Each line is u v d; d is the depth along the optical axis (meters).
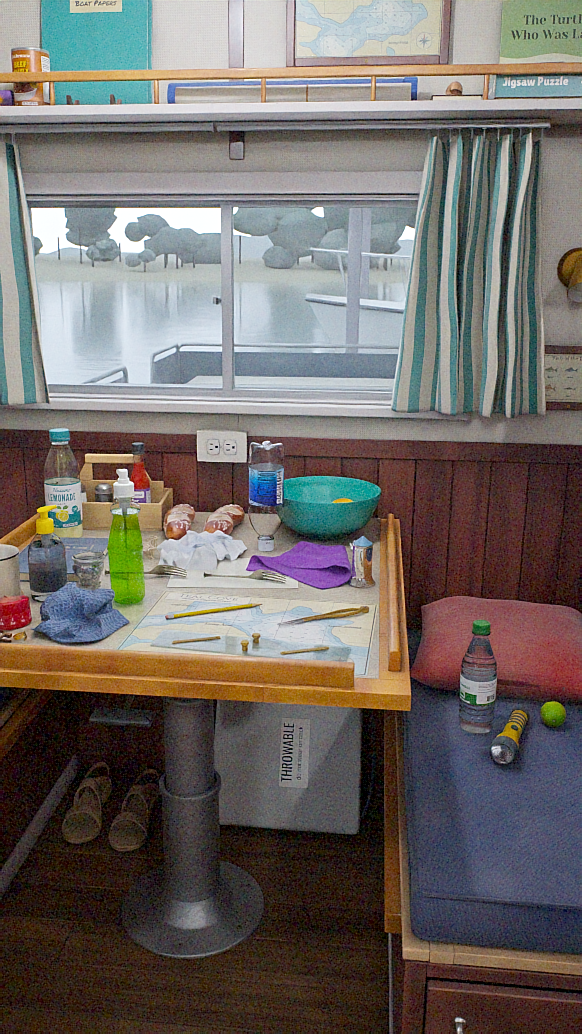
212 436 2.014
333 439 2.011
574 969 1.198
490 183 1.787
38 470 2.118
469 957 1.212
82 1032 1.542
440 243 1.834
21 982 1.649
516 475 1.992
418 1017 1.246
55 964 1.692
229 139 1.865
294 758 2.094
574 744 1.563
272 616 1.452
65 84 1.839
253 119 1.750
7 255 1.893
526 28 1.736
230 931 1.765
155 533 1.906
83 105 1.708
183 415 2.041
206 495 2.088
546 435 1.961
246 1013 1.584
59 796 2.200
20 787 1.963
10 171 1.863
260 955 1.718
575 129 1.789
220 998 1.616
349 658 1.297
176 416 2.044
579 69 1.596
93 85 1.832
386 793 1.626
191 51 1.830
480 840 1.321
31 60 1.729
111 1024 1.559
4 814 1.881
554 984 1.206
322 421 2.009
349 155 1.850
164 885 1.830
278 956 1.716
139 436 2.061
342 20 1.778
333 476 2.041
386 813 1.566
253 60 1.821
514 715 1.588
